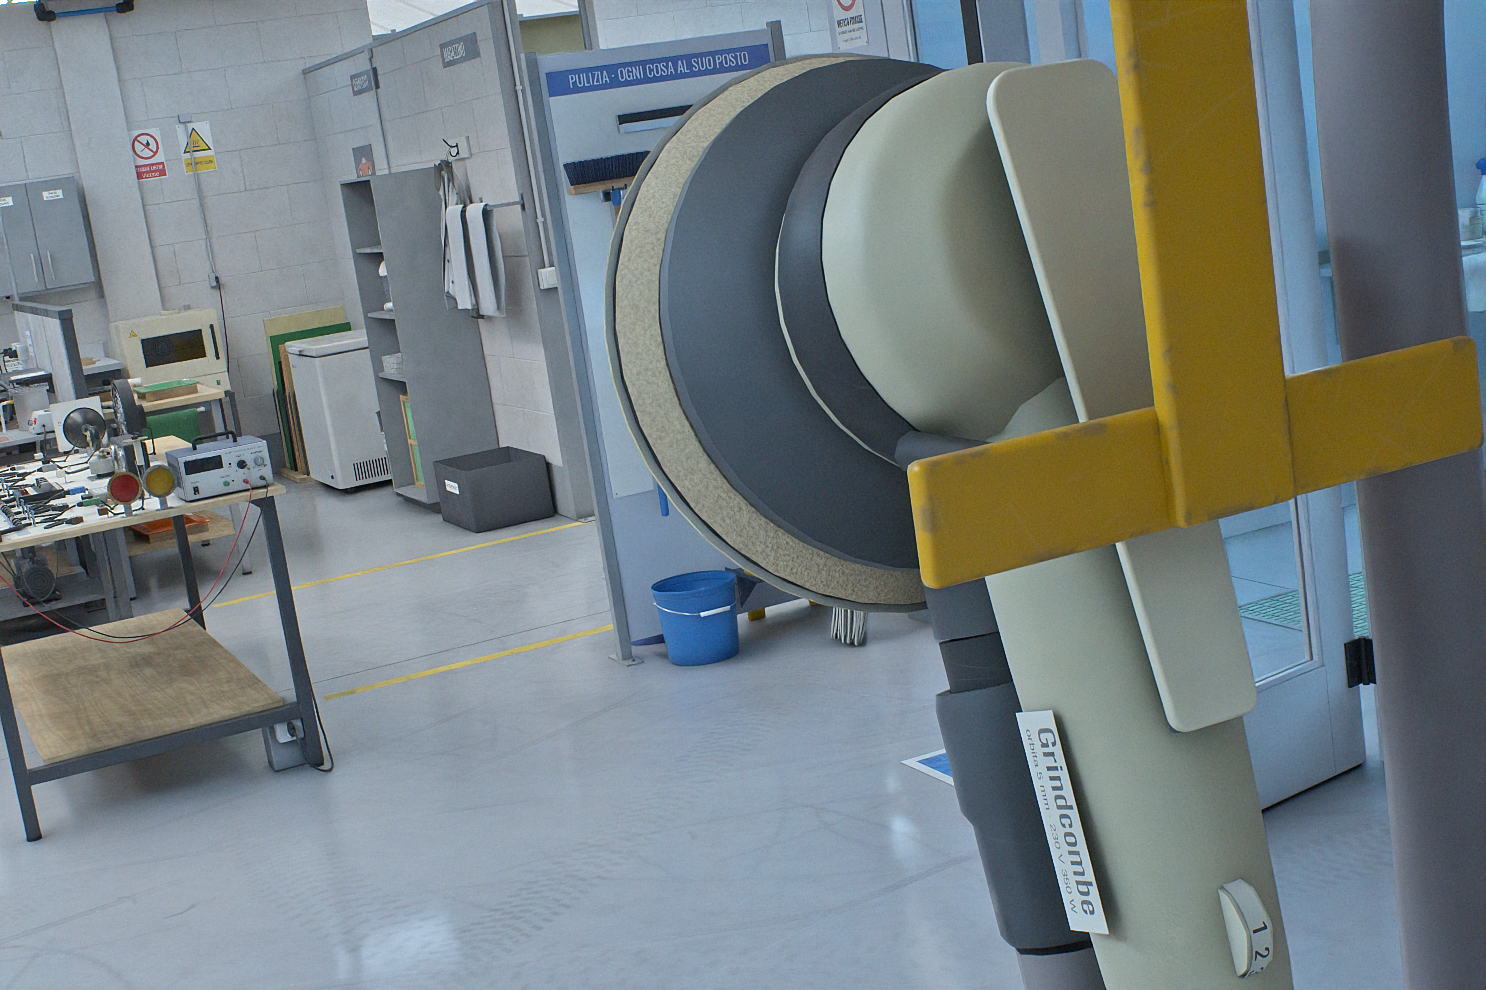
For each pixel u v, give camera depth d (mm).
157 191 12291
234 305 12549
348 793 5815
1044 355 442
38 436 8523
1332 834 4436
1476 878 535
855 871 4640
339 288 12809
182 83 12289
